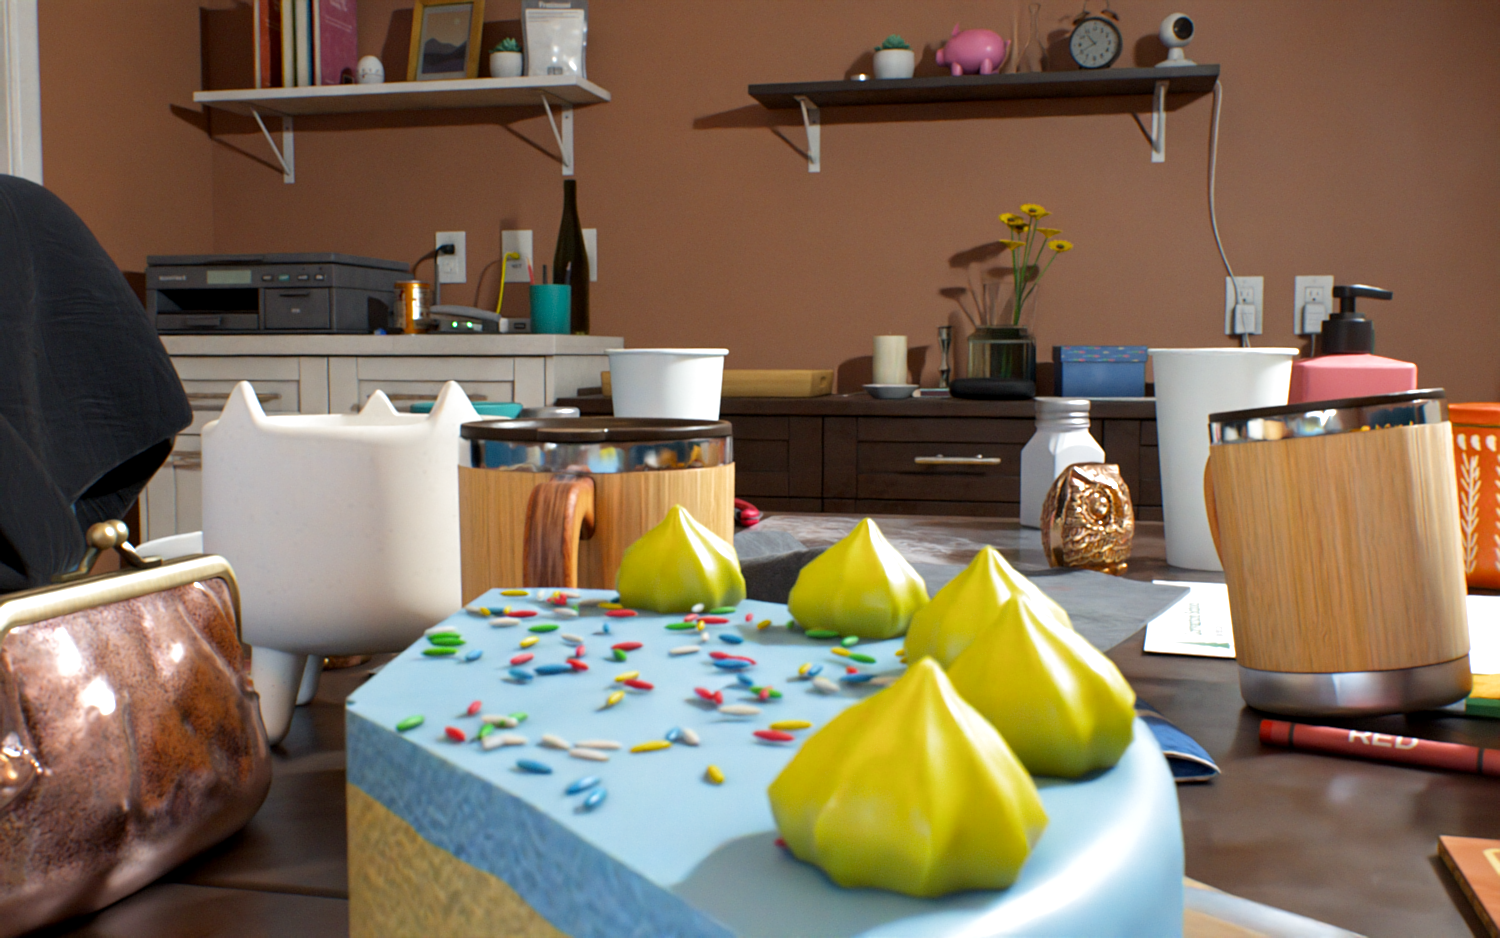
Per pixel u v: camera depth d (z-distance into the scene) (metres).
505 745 0.160
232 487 0.488
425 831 0.161
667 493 0.420
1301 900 0.361
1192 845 0.402
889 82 2.900
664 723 0.172
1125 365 2.810
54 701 0.342
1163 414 0.926
